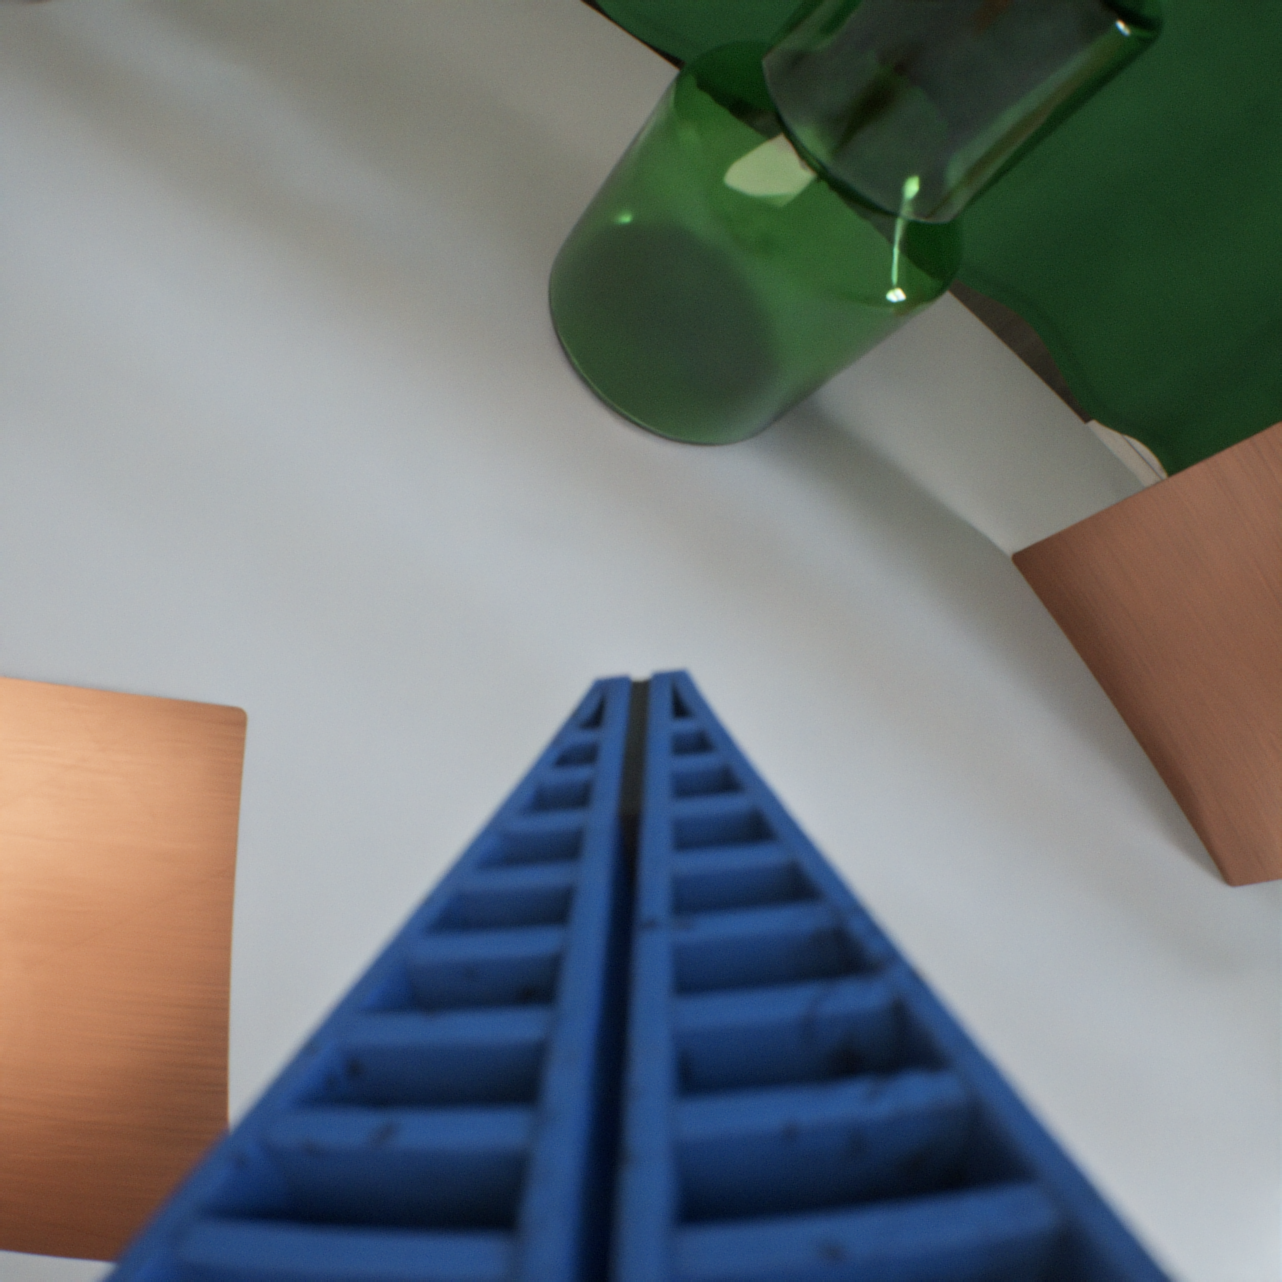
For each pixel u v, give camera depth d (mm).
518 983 60
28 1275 186
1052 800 367
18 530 232
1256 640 330
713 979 60
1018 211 376
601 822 74
